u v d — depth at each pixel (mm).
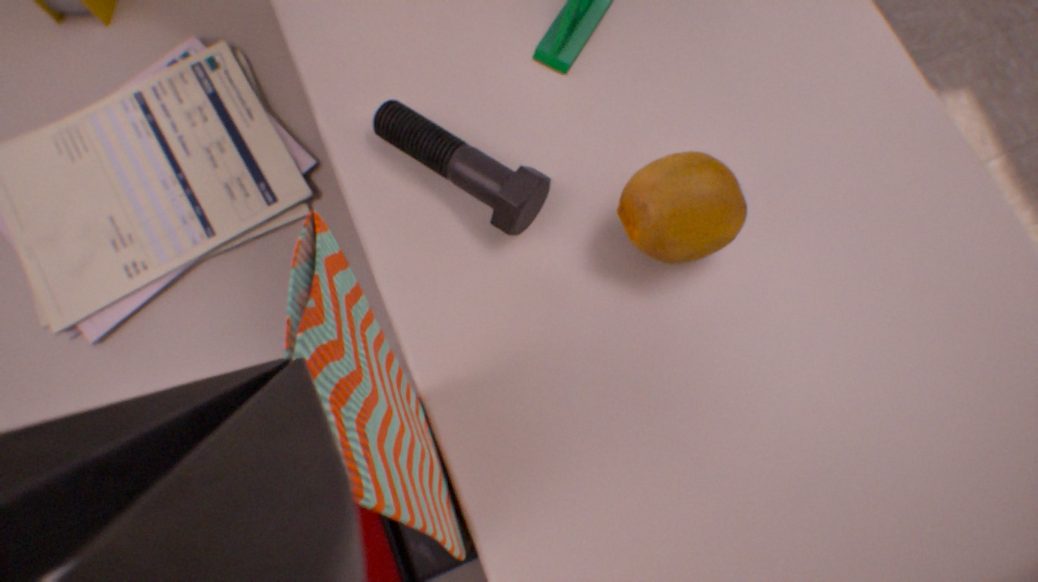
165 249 583
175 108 621
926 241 278
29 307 580
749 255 276
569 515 247
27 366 565
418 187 283
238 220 591
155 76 630
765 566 243
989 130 1483
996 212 282
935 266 275
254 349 571
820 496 250
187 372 565
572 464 252
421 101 295
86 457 58
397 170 285
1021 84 1516
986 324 268
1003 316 269
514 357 263
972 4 1575
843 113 295
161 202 595
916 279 273
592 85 298
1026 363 264
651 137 291
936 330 268
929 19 1563
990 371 263
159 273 577
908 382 262
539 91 297
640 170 251
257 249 596
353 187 283
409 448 196
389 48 302
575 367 262
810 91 297
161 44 654
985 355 265
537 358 263
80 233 586
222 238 586
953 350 265
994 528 247
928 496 250
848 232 279
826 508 248
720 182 240
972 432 257
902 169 287
